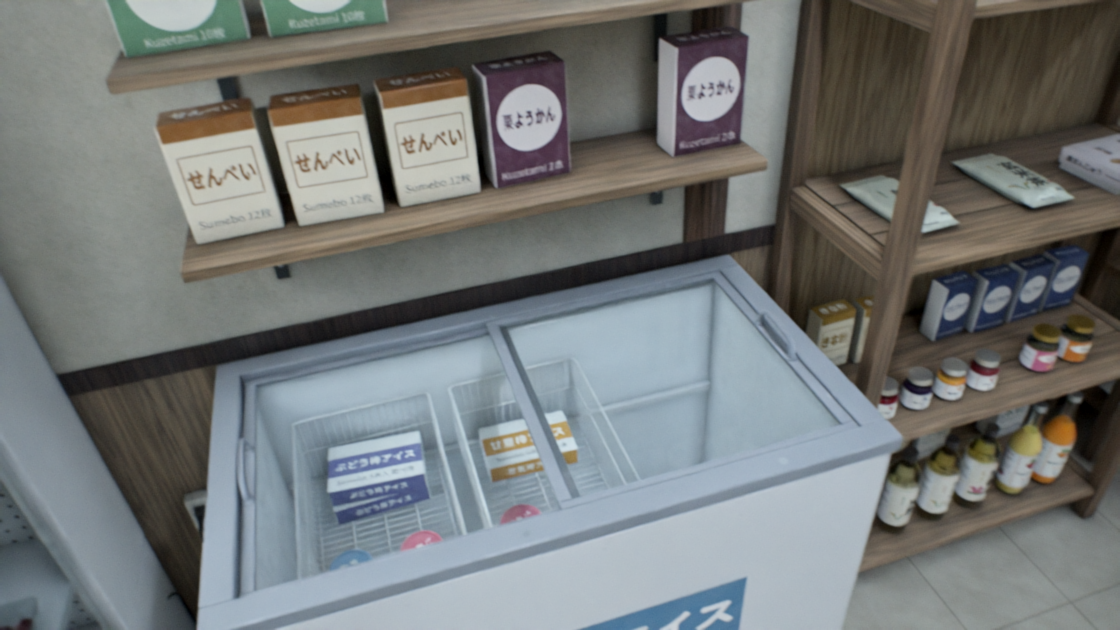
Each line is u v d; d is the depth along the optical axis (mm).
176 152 1170
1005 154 1759
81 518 1429
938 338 1949
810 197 1641
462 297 1629
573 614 1271
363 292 1560
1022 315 1994
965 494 2059
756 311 1581
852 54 1575
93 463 1539
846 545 1405
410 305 1602
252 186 1236
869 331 1509
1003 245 1453
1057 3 1184
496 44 1366
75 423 1497
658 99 1423
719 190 1673
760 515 1272
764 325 1541
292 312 1538
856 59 1584
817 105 1618
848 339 1855
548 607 1240
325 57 1084
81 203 1305
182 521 1745
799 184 1680
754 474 1226
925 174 1289
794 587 1433
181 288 1442
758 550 1328
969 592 2017
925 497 2026
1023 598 1993
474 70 1290
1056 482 2141
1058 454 2064
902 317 2037
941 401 1775
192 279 1205
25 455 1273
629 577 1259
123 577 1558
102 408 1529
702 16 1445
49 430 1380
